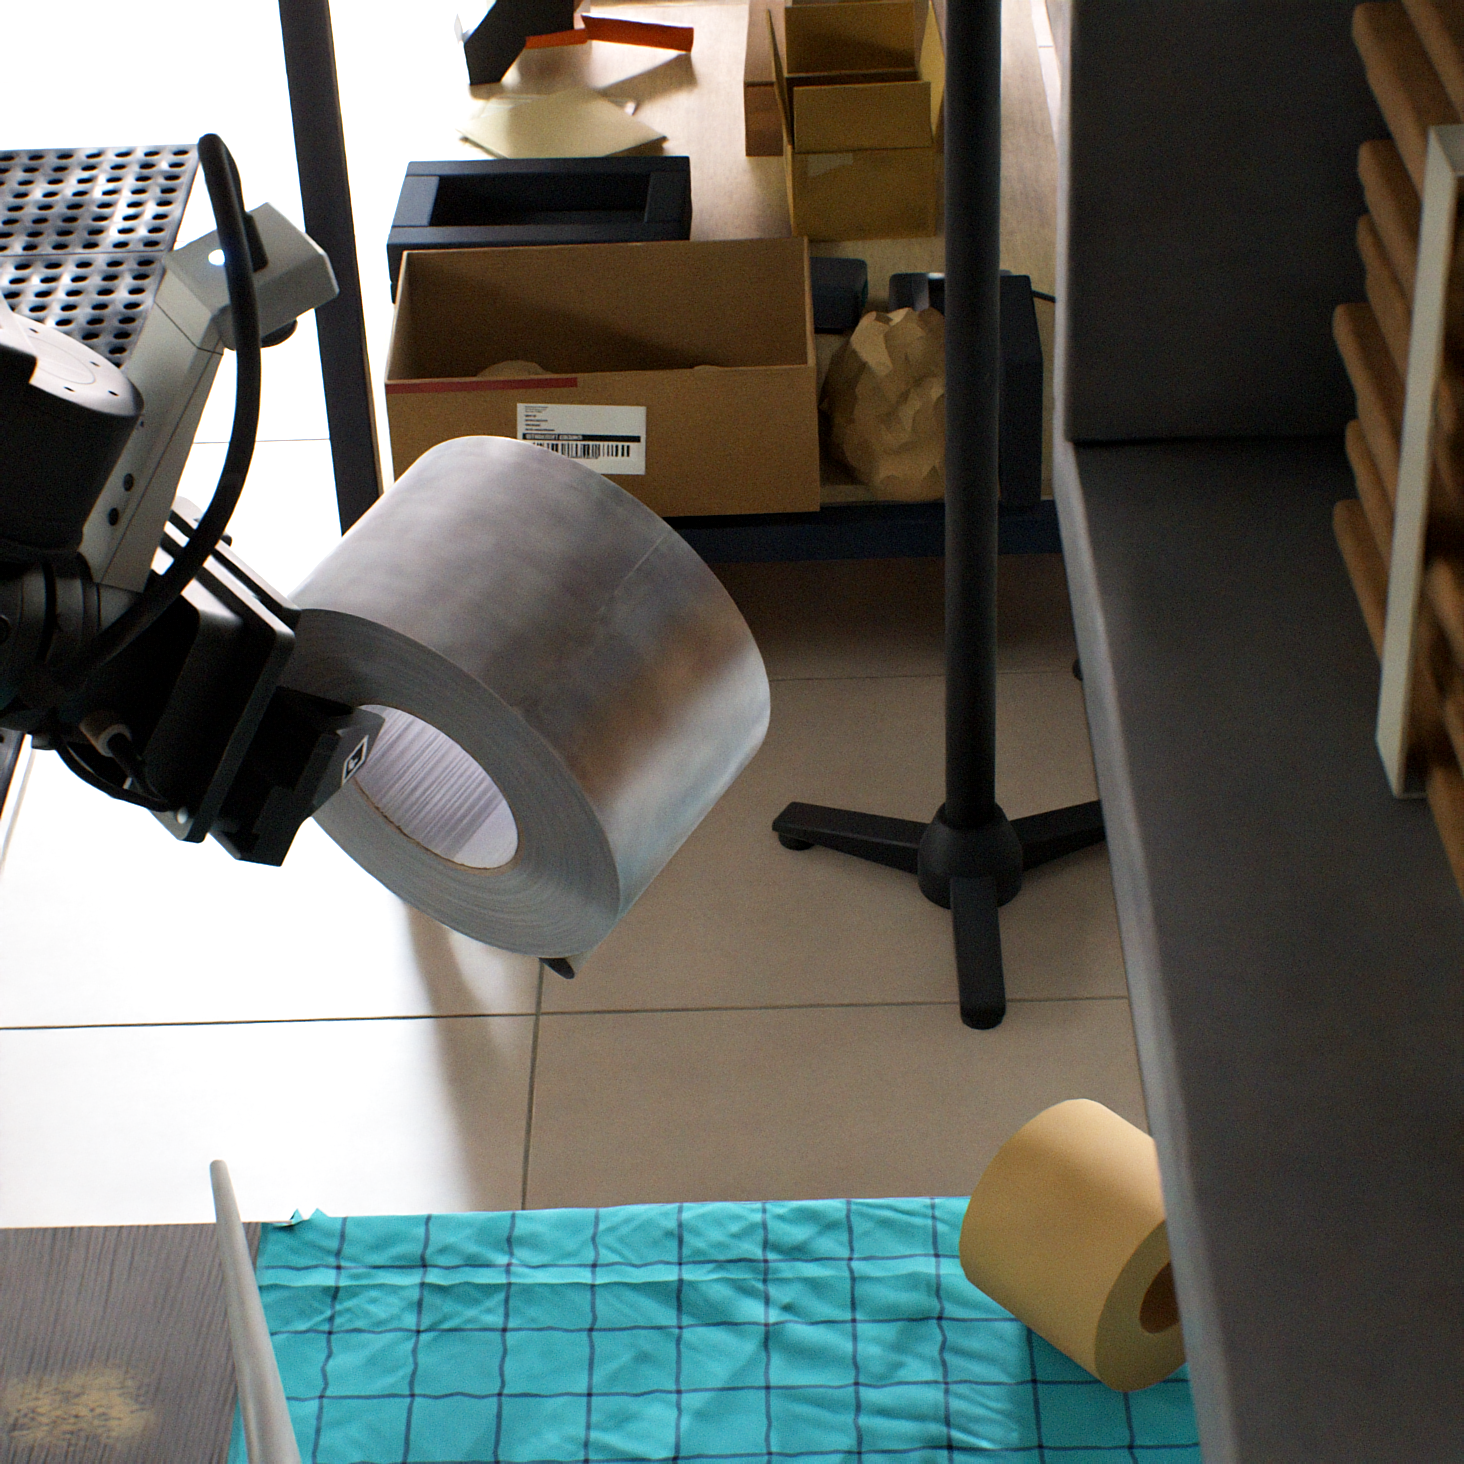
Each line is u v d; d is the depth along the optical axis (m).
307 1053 2.785
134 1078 2.767
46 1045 2.806
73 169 4.194
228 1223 1.386
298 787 0.988
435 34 4.028
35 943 2.921
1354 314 0.446
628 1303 1.393
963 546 2.711
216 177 0.907
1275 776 0.421
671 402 3.016
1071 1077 2.725
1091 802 2.978
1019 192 3.615
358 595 0.995
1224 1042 0.379
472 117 3.827
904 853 2.922
